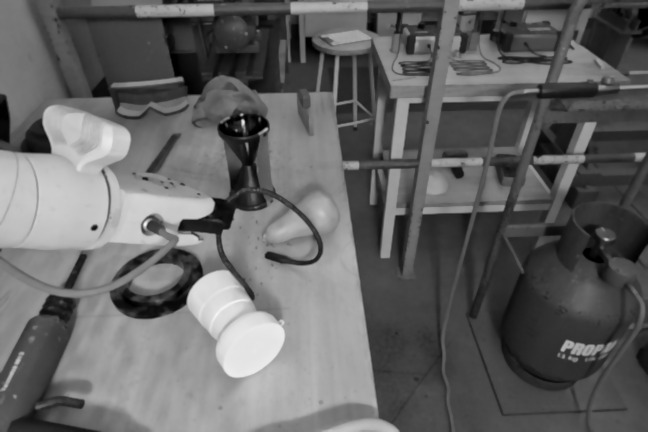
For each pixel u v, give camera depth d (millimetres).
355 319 569
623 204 1287
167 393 493
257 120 710
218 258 656
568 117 1102
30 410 452
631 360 1474
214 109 930
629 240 1162
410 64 1469
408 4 1129
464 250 1304
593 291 1119
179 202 394
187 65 1514
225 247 674
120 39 1264
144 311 571
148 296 577
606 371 1134
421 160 1421
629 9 1728
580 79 1370
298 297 597
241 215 732
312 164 849
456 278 1374
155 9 1114
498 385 1397
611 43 1810
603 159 1454
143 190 377
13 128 1023
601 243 1119
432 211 1711
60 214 320
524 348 1306
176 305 578
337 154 876
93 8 1110
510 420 1323
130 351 535
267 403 483
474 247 1897
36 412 478
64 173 327
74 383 503
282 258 638
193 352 533
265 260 652
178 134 928
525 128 1897
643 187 2219
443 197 1707
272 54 1588
